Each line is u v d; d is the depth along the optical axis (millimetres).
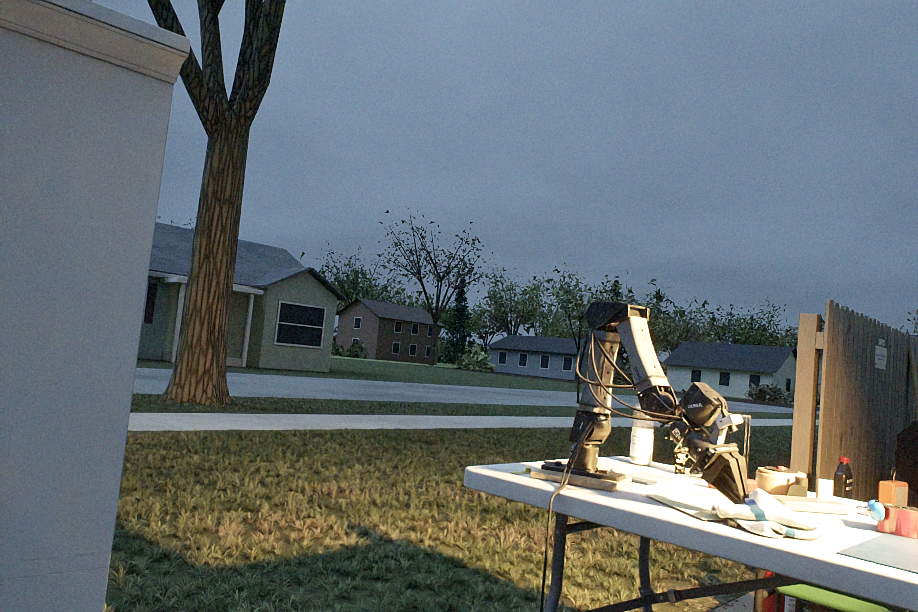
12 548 508
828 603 2070
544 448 7856
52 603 526
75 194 534
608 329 1613
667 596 1632
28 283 514
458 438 8402
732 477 1323
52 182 523
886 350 4469
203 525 3489
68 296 531
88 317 541
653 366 1497
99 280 546
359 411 10775
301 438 7009
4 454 504
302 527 3657
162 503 3854
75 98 533
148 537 3219
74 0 506
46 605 523
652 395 1453
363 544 3368
